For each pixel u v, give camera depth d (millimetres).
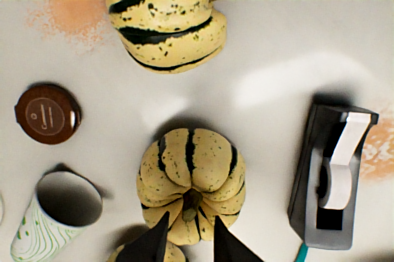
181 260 379
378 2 314
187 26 231
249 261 180
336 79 341
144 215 314
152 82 354
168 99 359
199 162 288
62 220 418
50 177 372
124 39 249
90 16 335
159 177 288
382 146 362
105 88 360
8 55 354
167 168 287
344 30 324
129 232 421
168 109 363
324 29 325
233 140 370
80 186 400
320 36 328
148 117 368
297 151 370
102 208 381
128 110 367
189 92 355
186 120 366
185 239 311
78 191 403
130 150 383
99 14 334
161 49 241
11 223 428
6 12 339
